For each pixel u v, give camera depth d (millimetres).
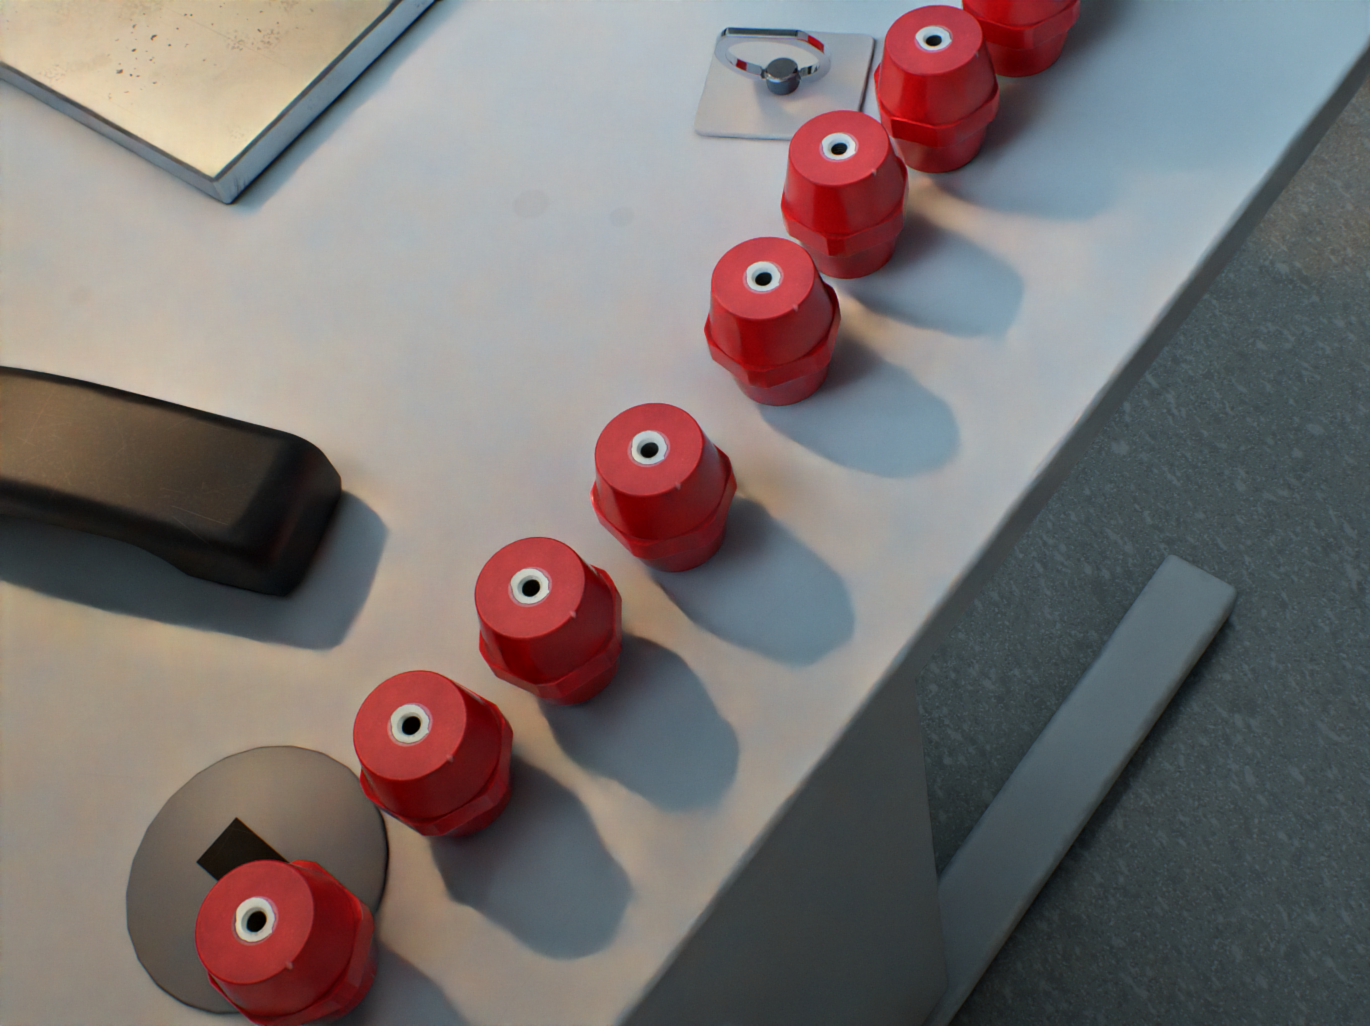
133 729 462
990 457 461
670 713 437
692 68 559
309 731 452
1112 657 1156
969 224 505
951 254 500
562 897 416
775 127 535
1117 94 522
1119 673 1149
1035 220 501
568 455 485
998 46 518
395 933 418
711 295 453
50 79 591
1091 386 468
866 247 483
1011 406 469
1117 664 1153
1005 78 533
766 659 440
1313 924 1079
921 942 894
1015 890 1083
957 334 485
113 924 432
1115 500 1264
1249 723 1156
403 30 591
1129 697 1139
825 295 456
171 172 572
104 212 571
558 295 518
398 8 583
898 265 501
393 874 427
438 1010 406
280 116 562
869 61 544
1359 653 1169
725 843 416
